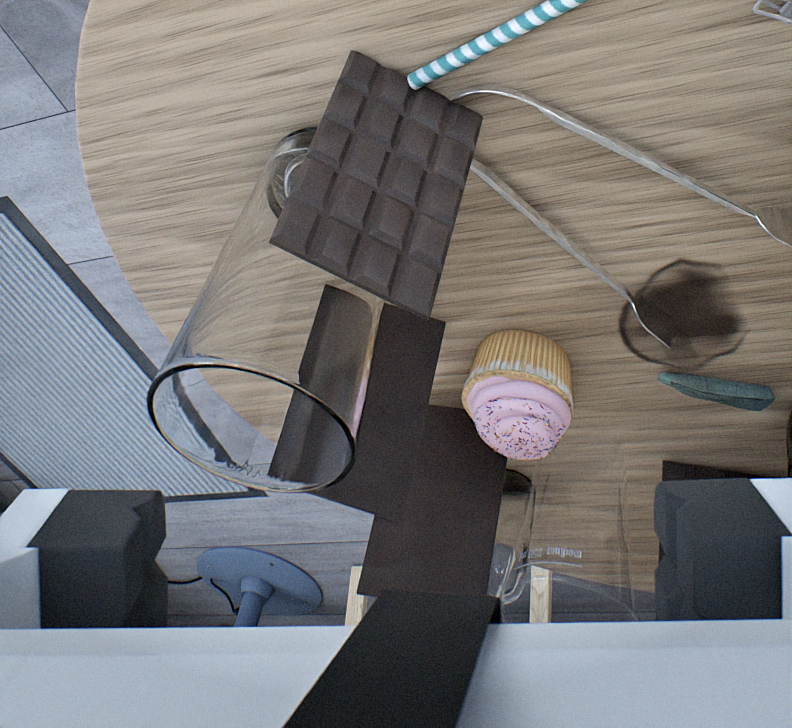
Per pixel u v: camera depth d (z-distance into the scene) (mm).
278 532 2469
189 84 575
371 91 523
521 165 560
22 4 1624
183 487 2422
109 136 613
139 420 2284
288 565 2544
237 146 596
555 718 63
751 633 72
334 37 534
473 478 666
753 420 648
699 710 63
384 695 57
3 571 103
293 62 549
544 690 65
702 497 115
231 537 2533
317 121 571
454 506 654
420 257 469
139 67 575
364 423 596
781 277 570
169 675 68
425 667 62
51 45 1664
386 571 629
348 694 57
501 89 525
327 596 2616
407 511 655
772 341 602
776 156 521
